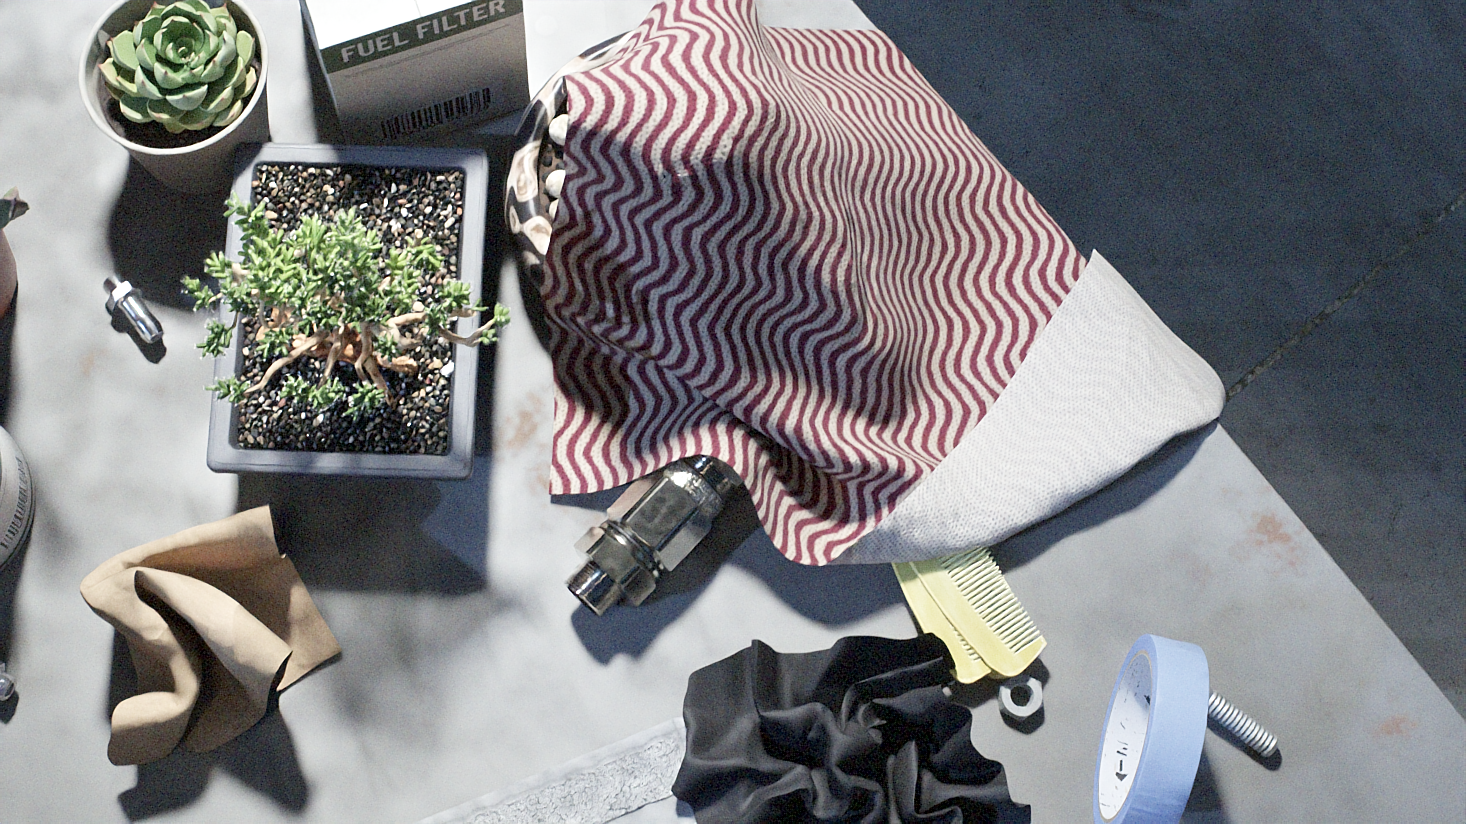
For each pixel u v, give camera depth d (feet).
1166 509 3.179
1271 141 6.407
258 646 2.780
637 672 3.046
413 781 2.976
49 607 3.003
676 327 2.925
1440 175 6.424
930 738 3.013
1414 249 6.344
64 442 3.074
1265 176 6.371
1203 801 3.056
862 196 3.030
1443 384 6.225
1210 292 6.247
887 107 3.185
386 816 2.959
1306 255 6.307
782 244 2.873
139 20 3.054
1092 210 6.291
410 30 2.875
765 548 3.113
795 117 2.851
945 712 2.928
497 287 3.195
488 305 3.186
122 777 2.943
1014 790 3.040
